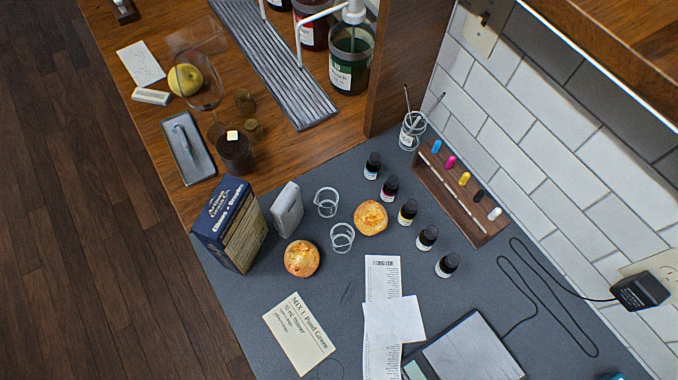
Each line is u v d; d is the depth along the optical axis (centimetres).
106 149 192.3
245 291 73.5
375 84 73.4
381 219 75.7
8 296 159.8
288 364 67.9
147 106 92.8
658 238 54.3
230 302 72.6
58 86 209.9
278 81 94.8
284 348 69.1
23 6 237.4
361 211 77.2
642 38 31.3
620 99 49.7
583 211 63.7
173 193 82.5
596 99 52.5
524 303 73.2
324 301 72.9
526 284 74.5
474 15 63.3
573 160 60.6
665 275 55.3
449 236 79.0
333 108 91.3
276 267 75.7
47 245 169.8
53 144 193.2
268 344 69.4
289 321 71.1
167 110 92.3
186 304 159.4
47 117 200.5
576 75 53.4
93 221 175.1
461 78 74.2
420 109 92.0
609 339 70.6
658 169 49.7
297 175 84.9
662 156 48.5
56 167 187.4
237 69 98.4
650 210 53.3
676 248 52.6
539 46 56.2
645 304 56.4
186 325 155.8
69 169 187.0
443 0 63.9
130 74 97.2
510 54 61.4
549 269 76.3
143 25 105.0
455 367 65.0
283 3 104.7
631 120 49.7
